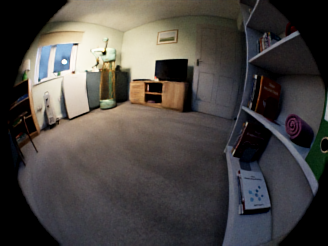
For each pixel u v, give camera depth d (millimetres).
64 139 621
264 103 348
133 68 2136
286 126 135
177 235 204
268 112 312
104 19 762
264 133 403
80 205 207
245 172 369
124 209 292
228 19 748
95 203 263
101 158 559
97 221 181
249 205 195
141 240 166
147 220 265
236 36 863
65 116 1193
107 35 1317
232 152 585
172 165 601
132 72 2198
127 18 1029
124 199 342
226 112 1608
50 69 508
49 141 487
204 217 279
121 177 462
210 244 137
